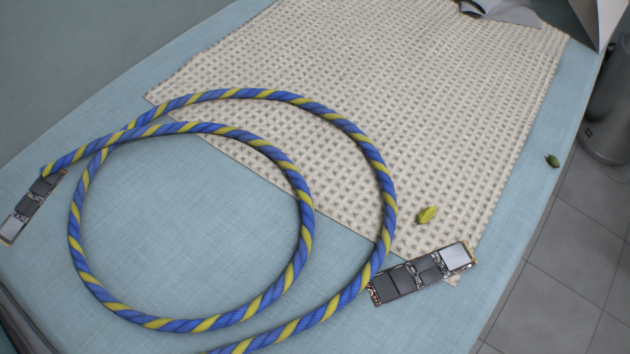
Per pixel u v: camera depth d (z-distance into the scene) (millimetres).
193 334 283
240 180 356
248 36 458
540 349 1154
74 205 323
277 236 329
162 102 399
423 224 340
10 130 419
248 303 291
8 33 360
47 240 314
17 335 279
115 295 294
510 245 333
